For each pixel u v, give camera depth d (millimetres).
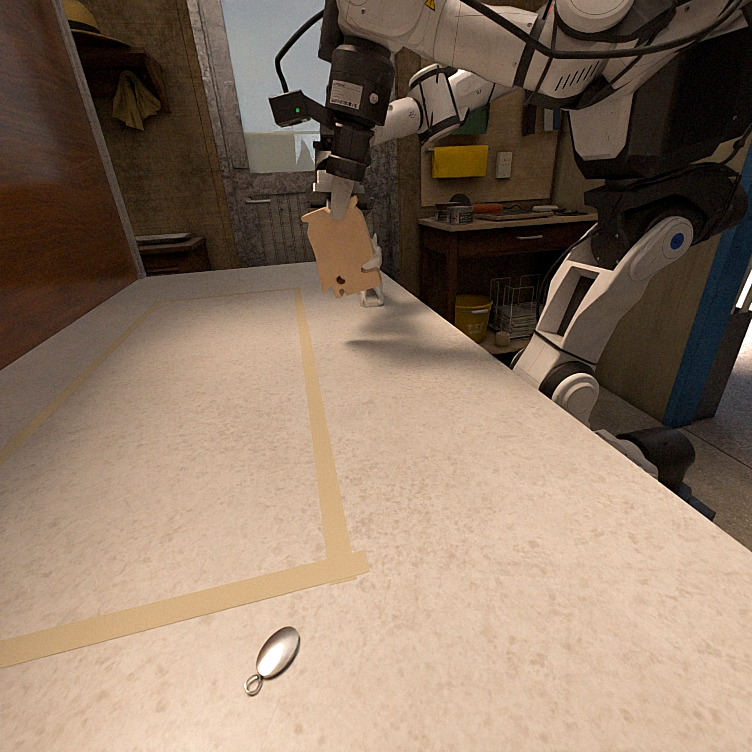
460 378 561
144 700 222
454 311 1899
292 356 665
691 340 1541
